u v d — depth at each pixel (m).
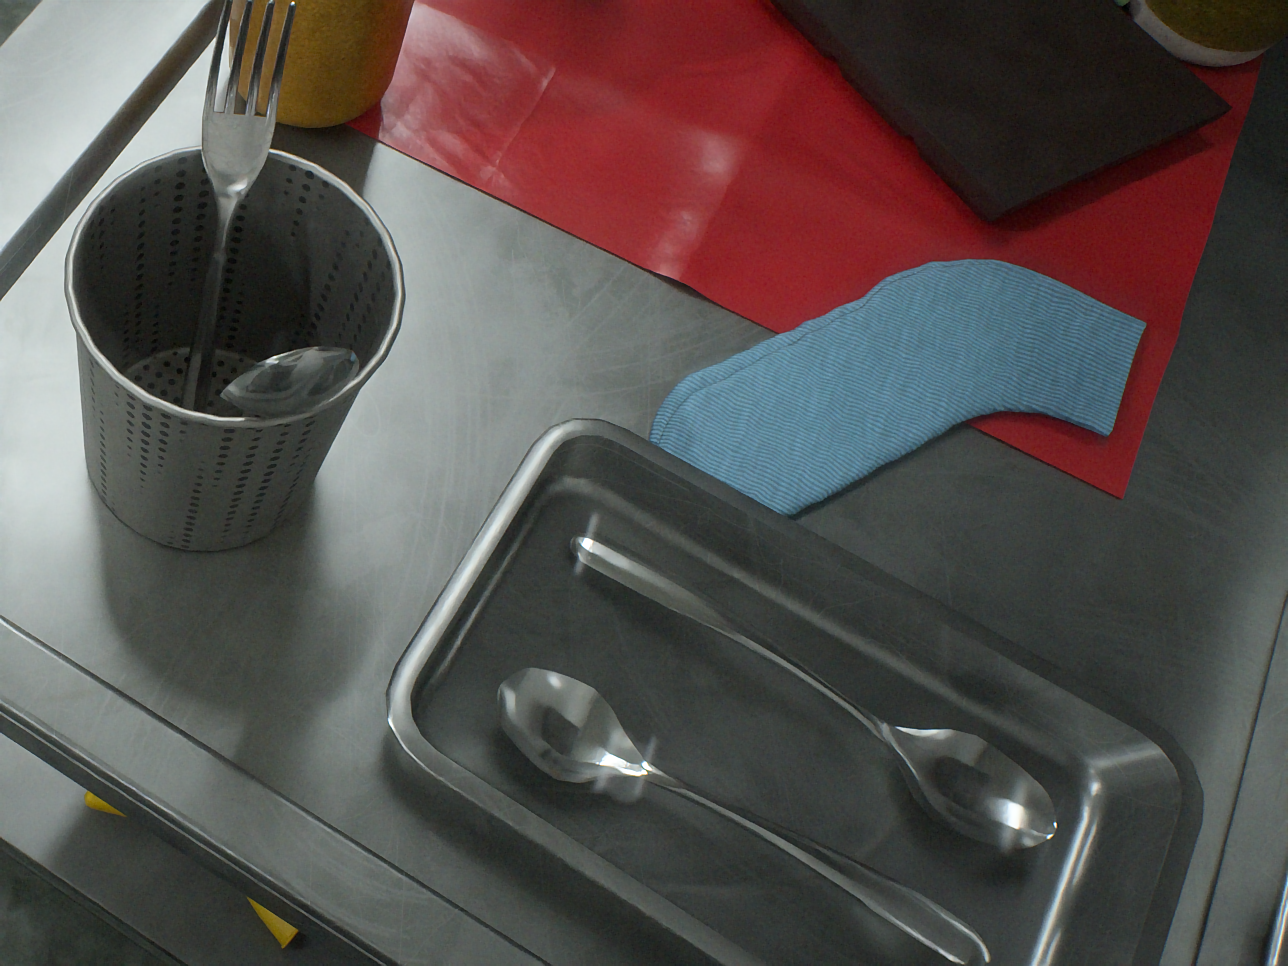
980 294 0.531
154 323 0.503
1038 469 0.504
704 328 0.533
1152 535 0.491
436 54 0.600
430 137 0.578
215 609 0.478
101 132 0.563
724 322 0.535
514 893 0.433
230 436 0.382
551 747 0.446
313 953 1.106
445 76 0.594
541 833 0.413
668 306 0.538
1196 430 0.512
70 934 1.230
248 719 0.460
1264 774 0.440
